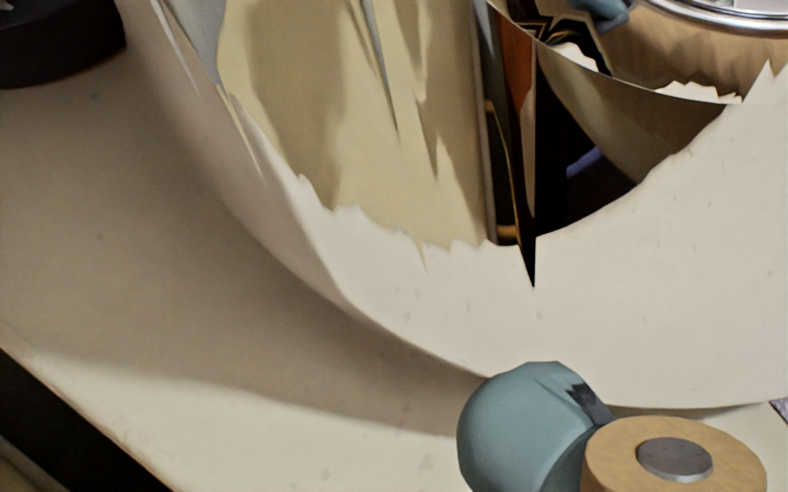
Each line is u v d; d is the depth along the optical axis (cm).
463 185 15.0
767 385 20.0
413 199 15.9
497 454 11.9
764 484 10.8
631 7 10.8
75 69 30.1
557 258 16.1
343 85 13.9
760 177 13.6
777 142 12.9
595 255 15.8
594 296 17.0
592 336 18.4
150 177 29.0
